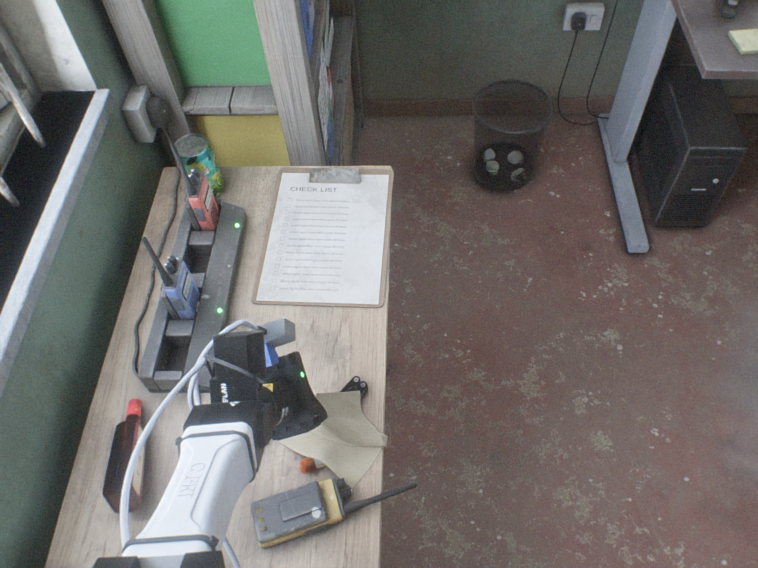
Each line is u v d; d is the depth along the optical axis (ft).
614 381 6.000
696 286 6.554
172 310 3.296
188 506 1.645
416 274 6.780
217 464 1.829
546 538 5.243
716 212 7.088
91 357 3.534
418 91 7.893
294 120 4.204
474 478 5.541
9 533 2.781
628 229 6.837
